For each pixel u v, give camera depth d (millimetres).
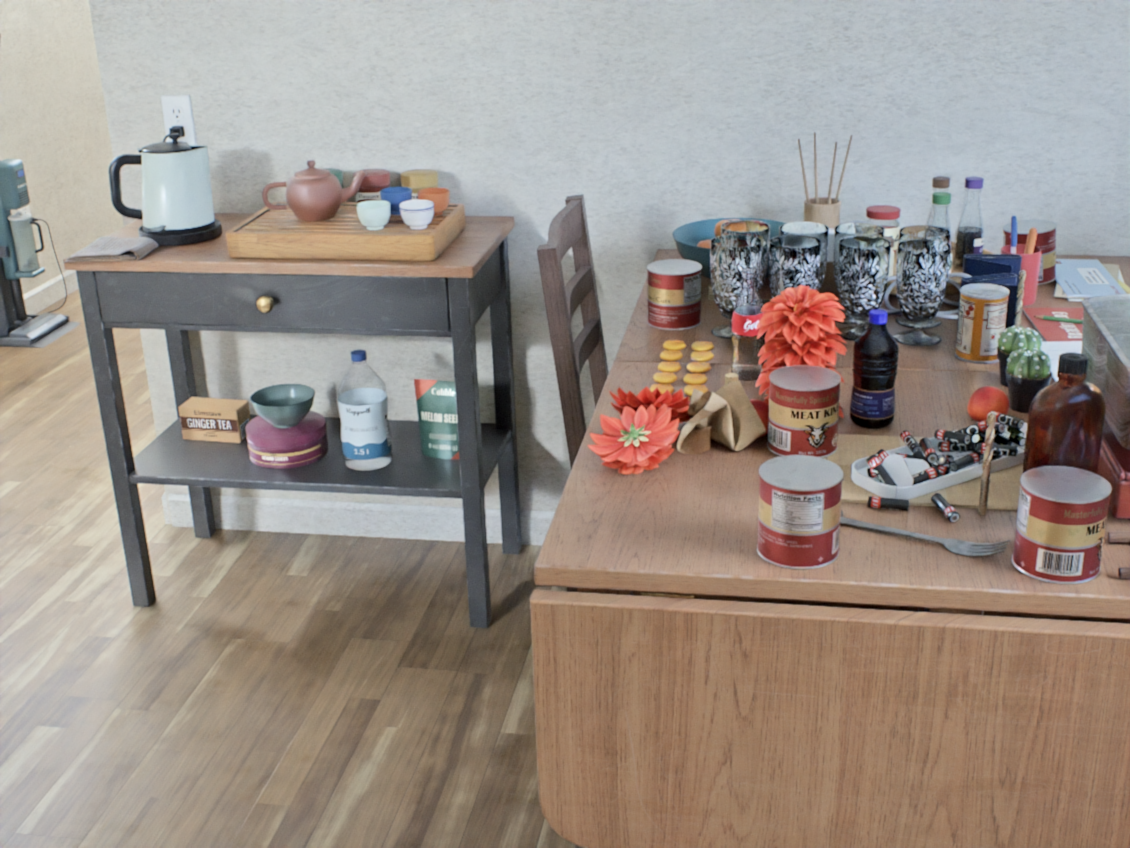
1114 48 2613
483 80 2838
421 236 2574
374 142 2929
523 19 2777
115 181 2741
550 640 1558
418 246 2582
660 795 1615
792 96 2747
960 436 1765
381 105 2895
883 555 1554
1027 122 2691
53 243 5218
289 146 2964
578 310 2997
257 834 2280
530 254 2966
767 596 1522
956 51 2662
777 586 1515
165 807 2354
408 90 2873
